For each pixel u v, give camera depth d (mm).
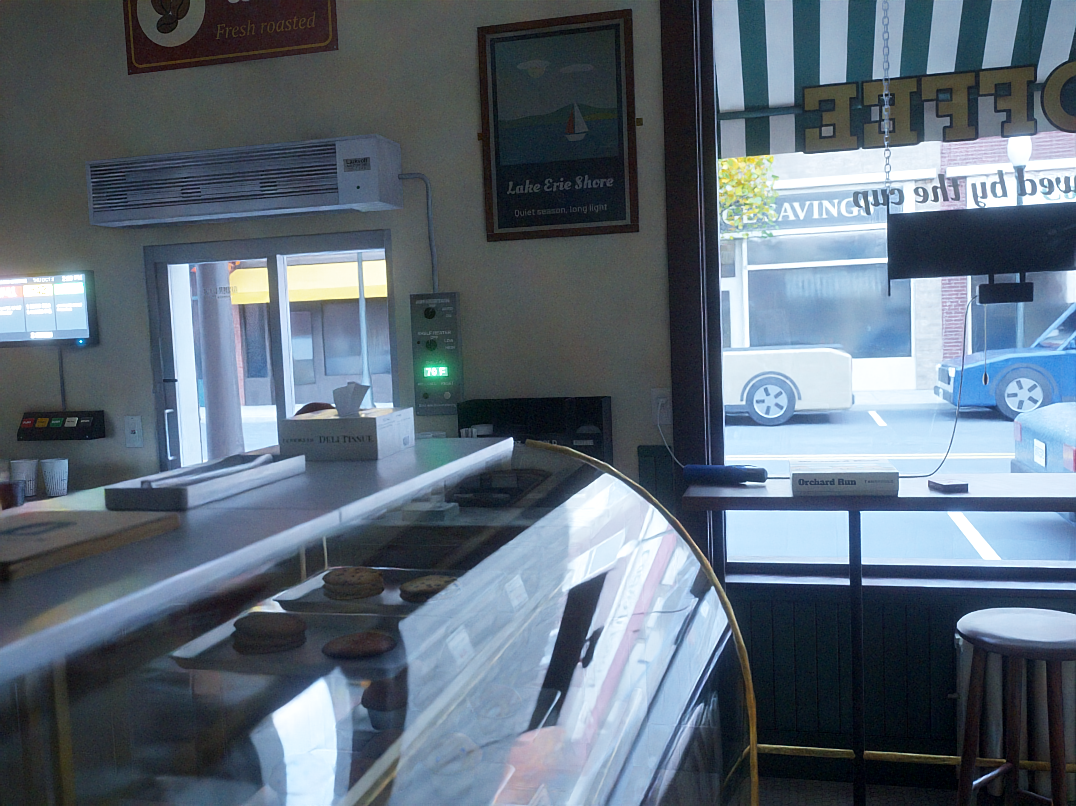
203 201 3302
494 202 3250
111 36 3557
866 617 3074
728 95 4163
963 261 2867
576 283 3220
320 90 3380
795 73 4039
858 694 2734
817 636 3116
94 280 3585
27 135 3676
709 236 3183
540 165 3202
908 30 3827
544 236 3213
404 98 3310
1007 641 2306
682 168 3088
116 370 3668
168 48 3503
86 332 3573
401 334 3383
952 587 2980
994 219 2838
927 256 2889
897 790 3061
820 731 3138
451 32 3252
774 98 4145
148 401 3646
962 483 2657
